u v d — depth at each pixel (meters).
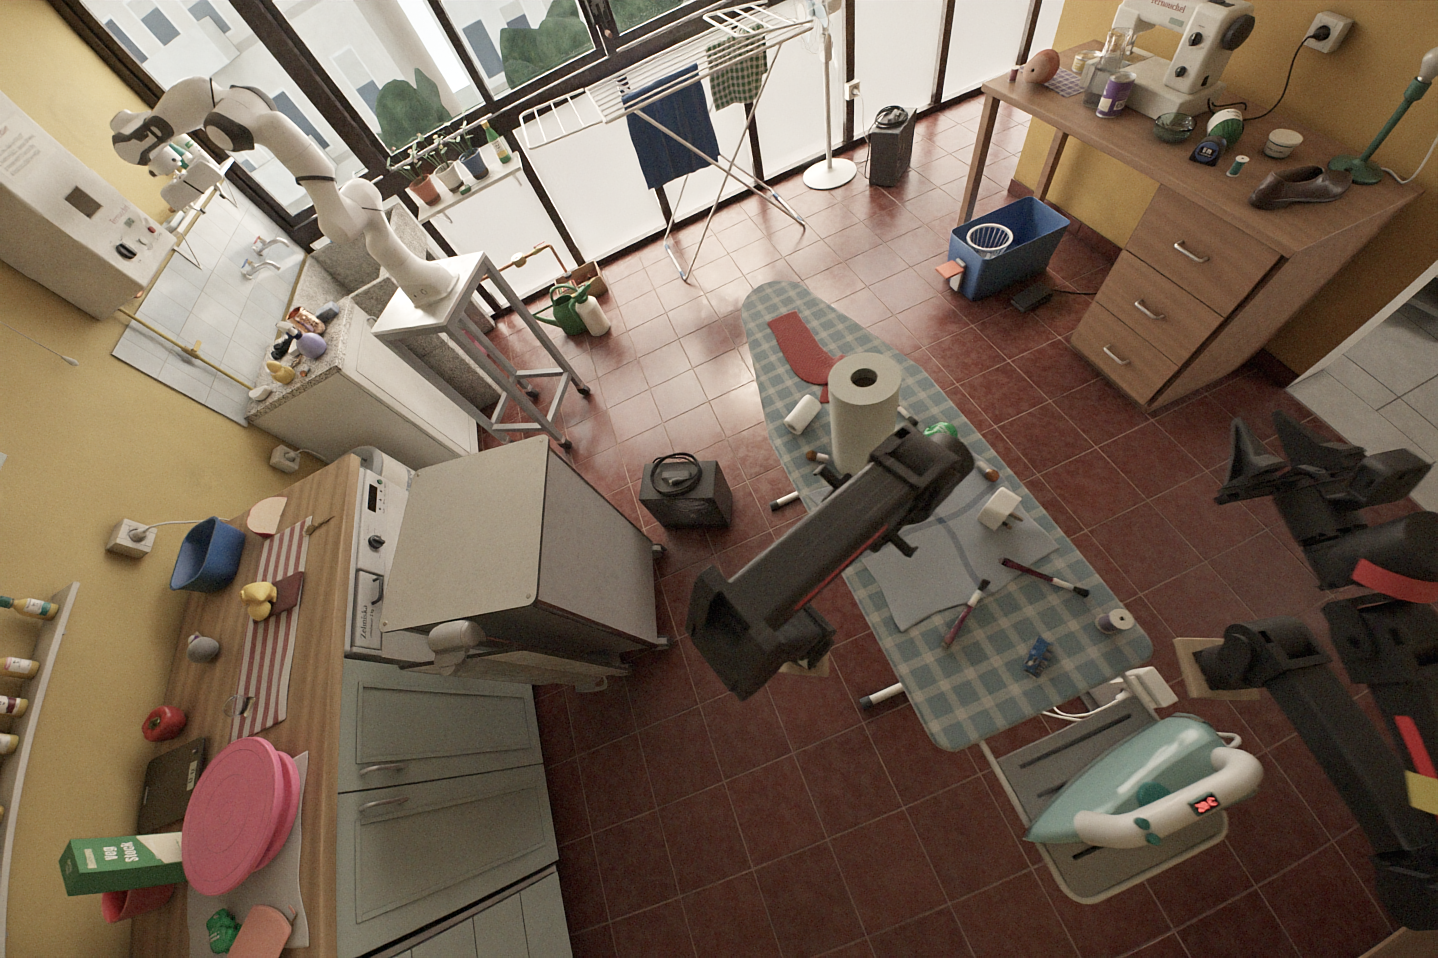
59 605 0.869
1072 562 0.700
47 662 0.795
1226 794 0.435
